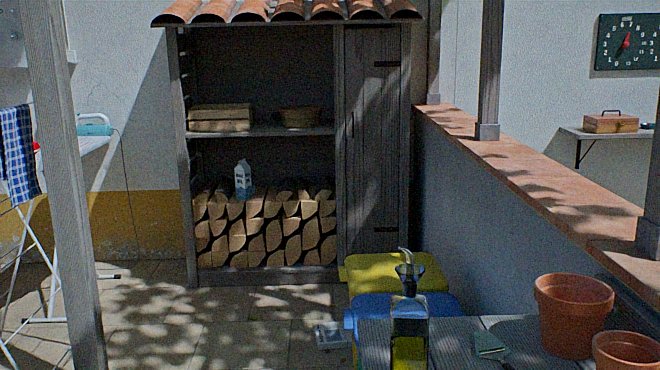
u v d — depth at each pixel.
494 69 2.356
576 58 3.622
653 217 1.186
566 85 3.665
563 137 3.752
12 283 2.683
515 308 1.851
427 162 3.283
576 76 3.651
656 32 3.573
